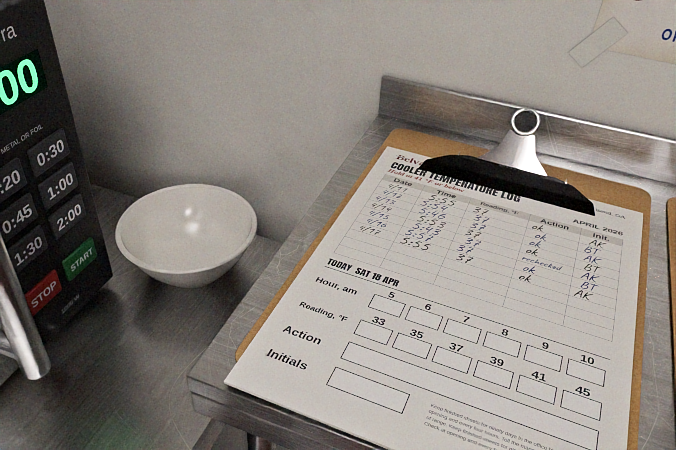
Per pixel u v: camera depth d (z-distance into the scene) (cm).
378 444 33.0
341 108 62.8
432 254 44.8
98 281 63.5
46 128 51.1
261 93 65.4
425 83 57.7
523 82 54.2
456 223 47.6
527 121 55.5
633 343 39.2
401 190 50.6
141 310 64.0
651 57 49.1
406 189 50.7
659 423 35.3
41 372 49.6
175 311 64.1
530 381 36.6
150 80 70.2
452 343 38.5
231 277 68.2
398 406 34.8
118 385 56.9
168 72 68.5
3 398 55.3
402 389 35.7
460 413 34.7
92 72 72.8
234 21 61.6
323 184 69.5
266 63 63.0
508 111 55.6
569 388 36.3
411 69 57.5
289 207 73.5
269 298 41.4
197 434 53.5
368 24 56.5
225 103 68.0
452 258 44.5
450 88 57.1
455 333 39.1
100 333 61.4
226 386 35.9
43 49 48.5
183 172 76.9
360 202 49.1
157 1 63.6
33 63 47.9
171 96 70.4
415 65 57.1
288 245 45.5
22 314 45.6
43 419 53.9
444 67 56.1
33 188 51.6
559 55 51.7
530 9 50.5
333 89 61.8
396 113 60.0
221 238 71.4
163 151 76.0
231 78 65.8
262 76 64.1
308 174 69.5
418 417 34.3
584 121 53.7
